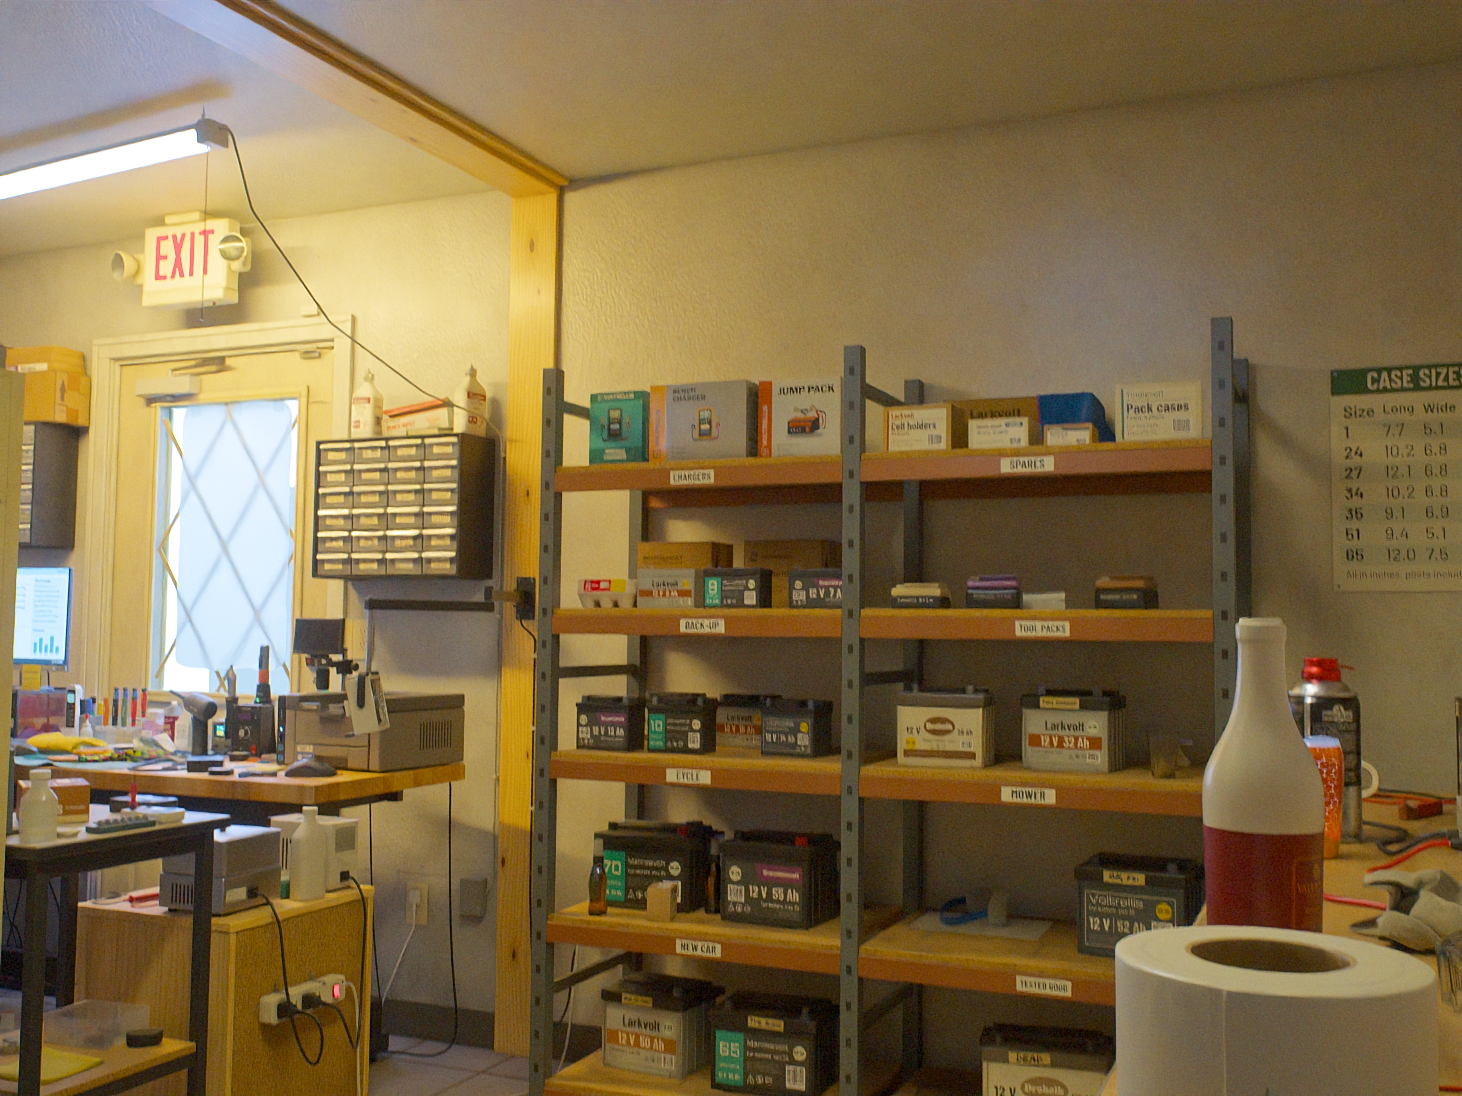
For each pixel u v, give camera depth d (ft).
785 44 10.045
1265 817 3.198
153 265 14.477
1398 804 7.519
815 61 10.339
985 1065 9.764
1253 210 10.701
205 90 11.018
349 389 13.957
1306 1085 2.138
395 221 13.926
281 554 14.357
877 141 11.952
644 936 10.540
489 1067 12.374
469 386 13.068
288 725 12.052
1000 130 11.529
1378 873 4.263
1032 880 11.044
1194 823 10.592
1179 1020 2.240
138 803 9.025
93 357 15.369
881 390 10.718
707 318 12.487
